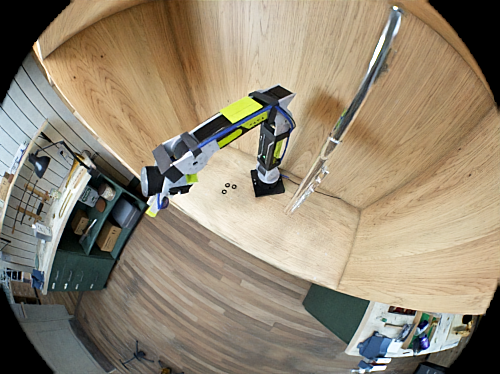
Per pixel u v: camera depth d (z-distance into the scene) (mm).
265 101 268
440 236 166
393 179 404
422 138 227
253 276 1263
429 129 193
